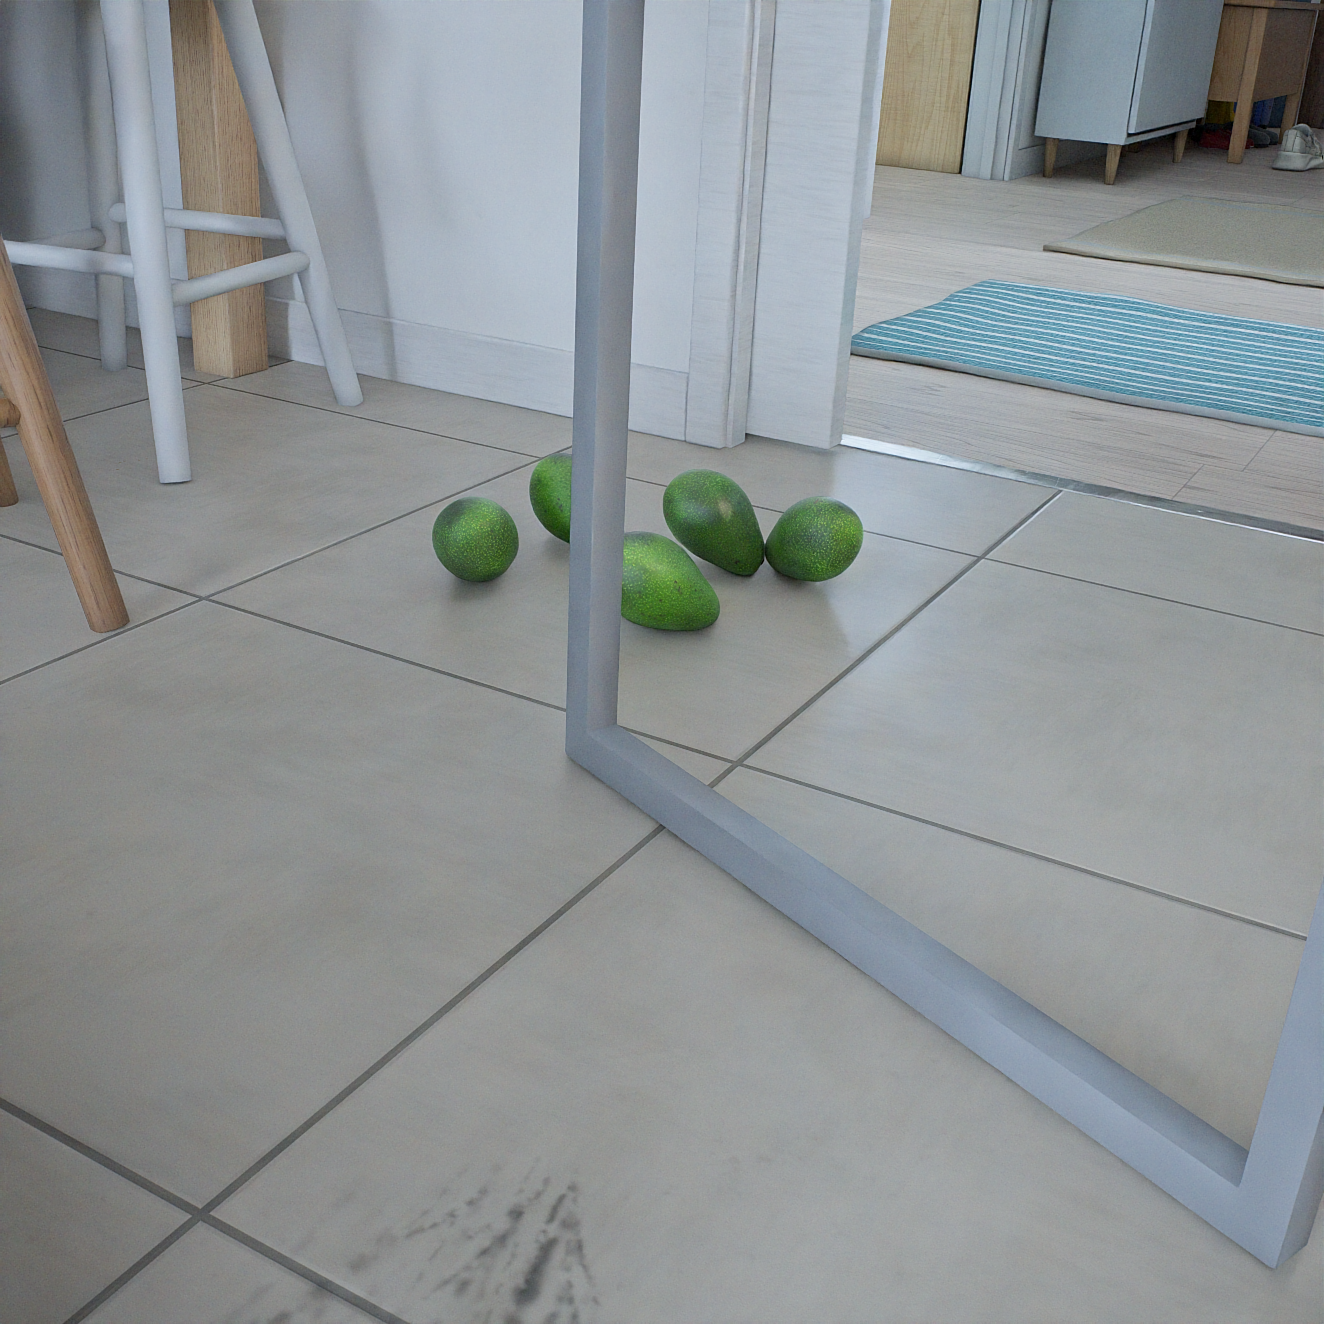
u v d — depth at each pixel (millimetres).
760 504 1412
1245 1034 728
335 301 1604
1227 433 1722
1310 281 2619
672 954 766
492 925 781
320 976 735
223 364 1724
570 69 1516
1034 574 1280
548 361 1633
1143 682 1092
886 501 1438
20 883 794
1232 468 1596
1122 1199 625
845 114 1427
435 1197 608
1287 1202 578
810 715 1018
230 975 732
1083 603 1226
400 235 1689
